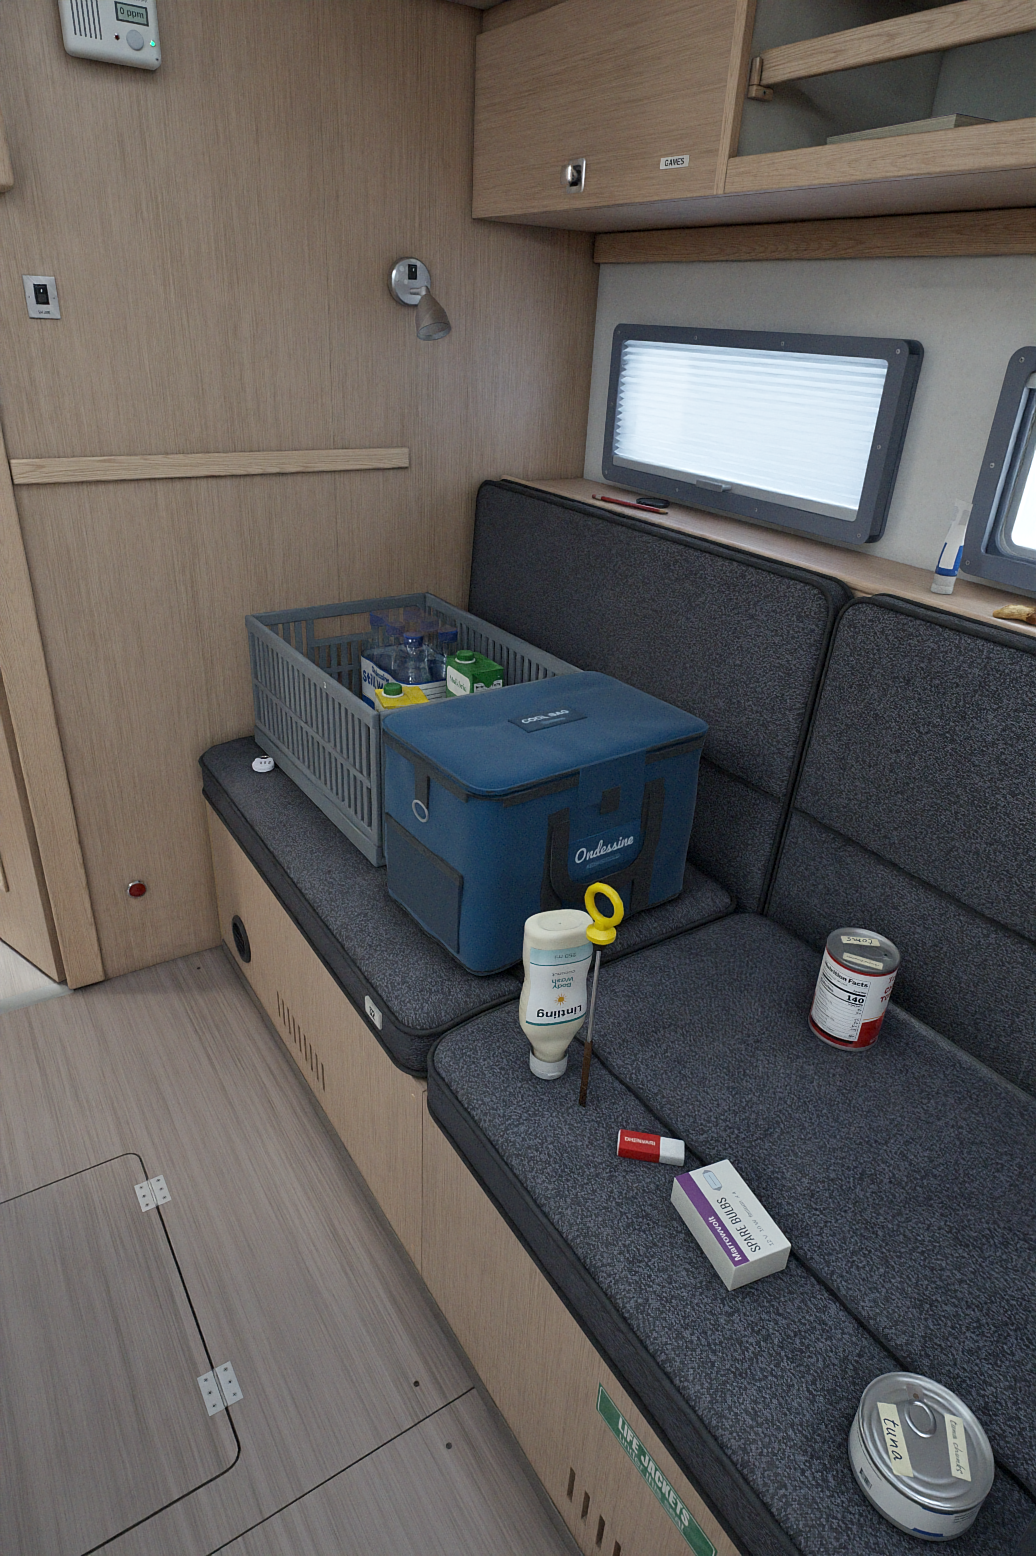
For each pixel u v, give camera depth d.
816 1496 0.624
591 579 1.478
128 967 1.752
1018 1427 0.661
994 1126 0.916
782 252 1.351
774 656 1.190
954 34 0.877
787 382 1.385
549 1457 0.964
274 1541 0.962
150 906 1.726
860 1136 0.891
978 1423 0.627
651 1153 0.853
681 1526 0.756
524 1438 1.012
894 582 1.202
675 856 1.209
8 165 1.146
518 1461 1.034
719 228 1.437
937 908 1.053
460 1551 0.962
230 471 1.484
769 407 1.421
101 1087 1.501
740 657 1.236
